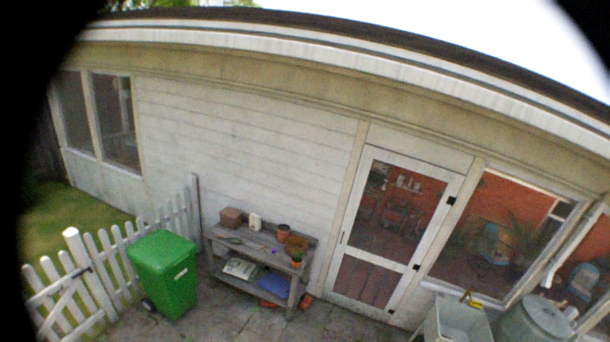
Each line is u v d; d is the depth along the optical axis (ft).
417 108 5.727
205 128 7.918
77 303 7.024
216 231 8.262
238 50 5.411
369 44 4.520
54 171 12.153
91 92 8.828
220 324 8.098
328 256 8.944
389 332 9.395
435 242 7.433
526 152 5.376
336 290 9.671
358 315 9.837
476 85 4.418
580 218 5.694
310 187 7.839
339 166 7.221
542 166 5.386
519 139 5.299
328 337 8.669
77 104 9.445
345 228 8.130
